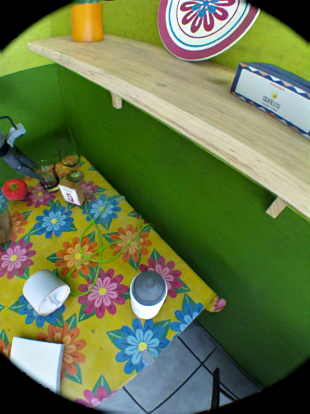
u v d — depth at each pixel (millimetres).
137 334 440
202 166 475
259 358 711
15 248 545
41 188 711
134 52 316
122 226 637
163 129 519
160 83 207
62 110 1058
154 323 460
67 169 793
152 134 566
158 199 726
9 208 637
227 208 478
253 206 415
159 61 281
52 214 641
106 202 697
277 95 166
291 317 470
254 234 449
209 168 461
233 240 516
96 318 454
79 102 863
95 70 238
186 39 294
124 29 439
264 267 471
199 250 675
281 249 406
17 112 896
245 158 141
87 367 381
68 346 405
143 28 397
